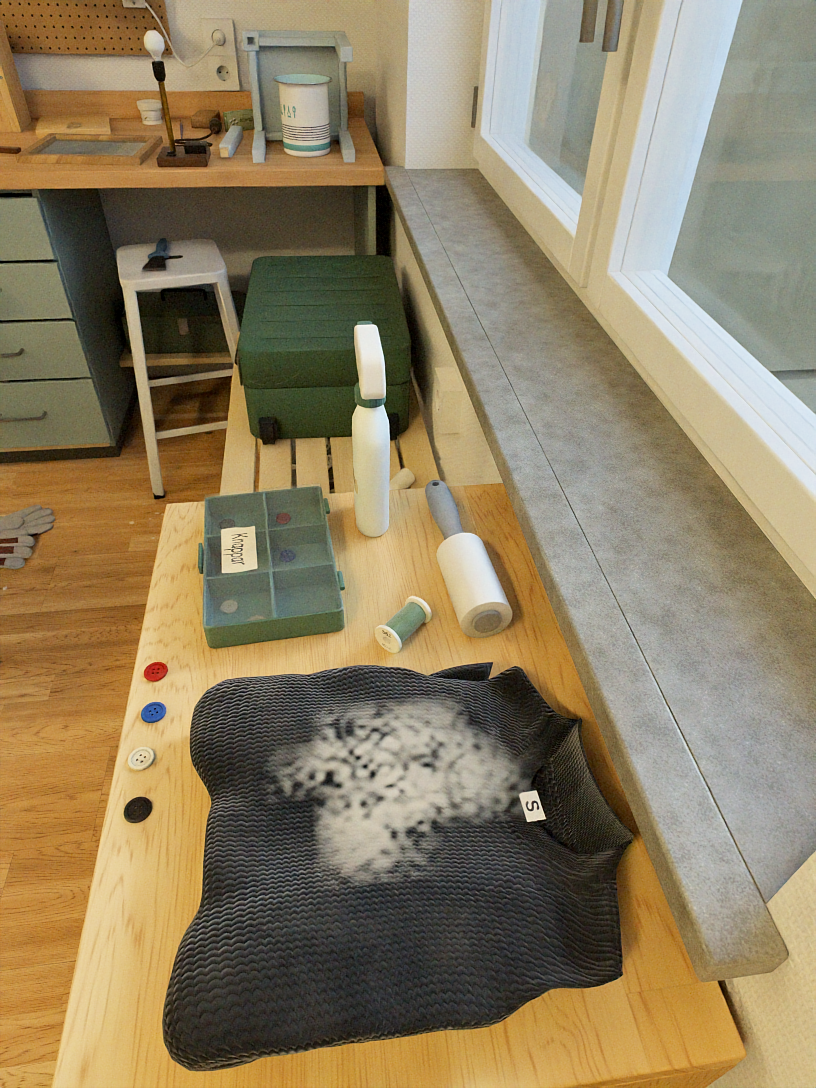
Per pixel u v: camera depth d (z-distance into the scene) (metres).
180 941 0.475
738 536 0.688
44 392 2.053
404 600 0.719
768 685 0.552
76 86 2.077
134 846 0.522
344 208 2.403
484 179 1.632
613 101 0.903
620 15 0.786
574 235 1.070
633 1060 0.431
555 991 0.458
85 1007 0.445
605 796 0.562
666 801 0.477
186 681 0.636
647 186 0.893
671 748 0.508
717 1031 0.444
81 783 1.435
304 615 0.658
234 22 2.027
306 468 1.432
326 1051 0.431
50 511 2.065
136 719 0.605
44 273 1.834
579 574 0.642
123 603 1.813
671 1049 0.436
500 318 1.057
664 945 0.480
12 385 2.026
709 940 0.412
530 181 1.290
